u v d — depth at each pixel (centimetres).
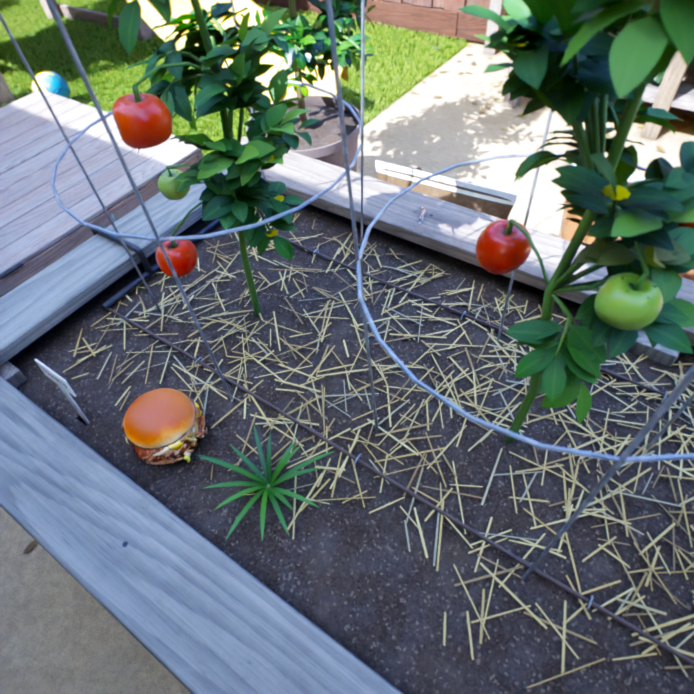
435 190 138.6
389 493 81.0
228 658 61.5
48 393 98.1
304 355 100.4
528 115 264.4
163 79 78.2
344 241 122.5
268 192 77.5
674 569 70.5
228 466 77.7
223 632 63.4
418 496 79.3
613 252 48.5
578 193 44.4
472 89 287.5
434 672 65.1
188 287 114.3
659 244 45.3
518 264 66.5
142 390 97.1
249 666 60.8
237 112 282.4
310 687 59.1
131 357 102.7
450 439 86.3
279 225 85.4
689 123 249.7
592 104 47.6
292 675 60.0
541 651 65.8
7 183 206.0
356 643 67.7
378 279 111.7
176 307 111.3
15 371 98.2
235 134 267.5
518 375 62.6
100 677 113.0
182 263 86.7
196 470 85.4
